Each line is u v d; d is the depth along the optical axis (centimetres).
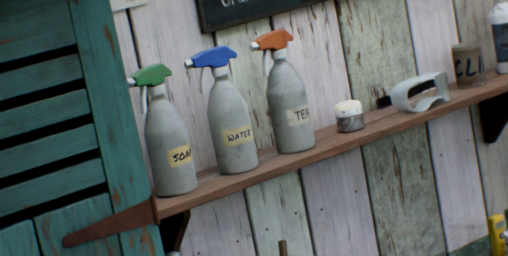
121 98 177.4
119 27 235.6
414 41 282.6
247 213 258.0
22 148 168.7
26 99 207.1
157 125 227.4
